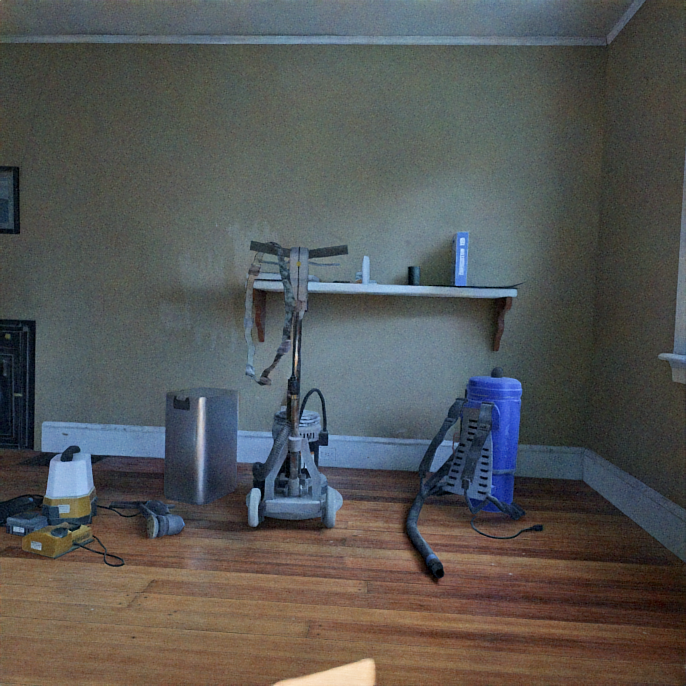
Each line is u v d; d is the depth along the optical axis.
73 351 3.409
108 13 3.081
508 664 1.460
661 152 2.484
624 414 2.756
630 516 2.602
